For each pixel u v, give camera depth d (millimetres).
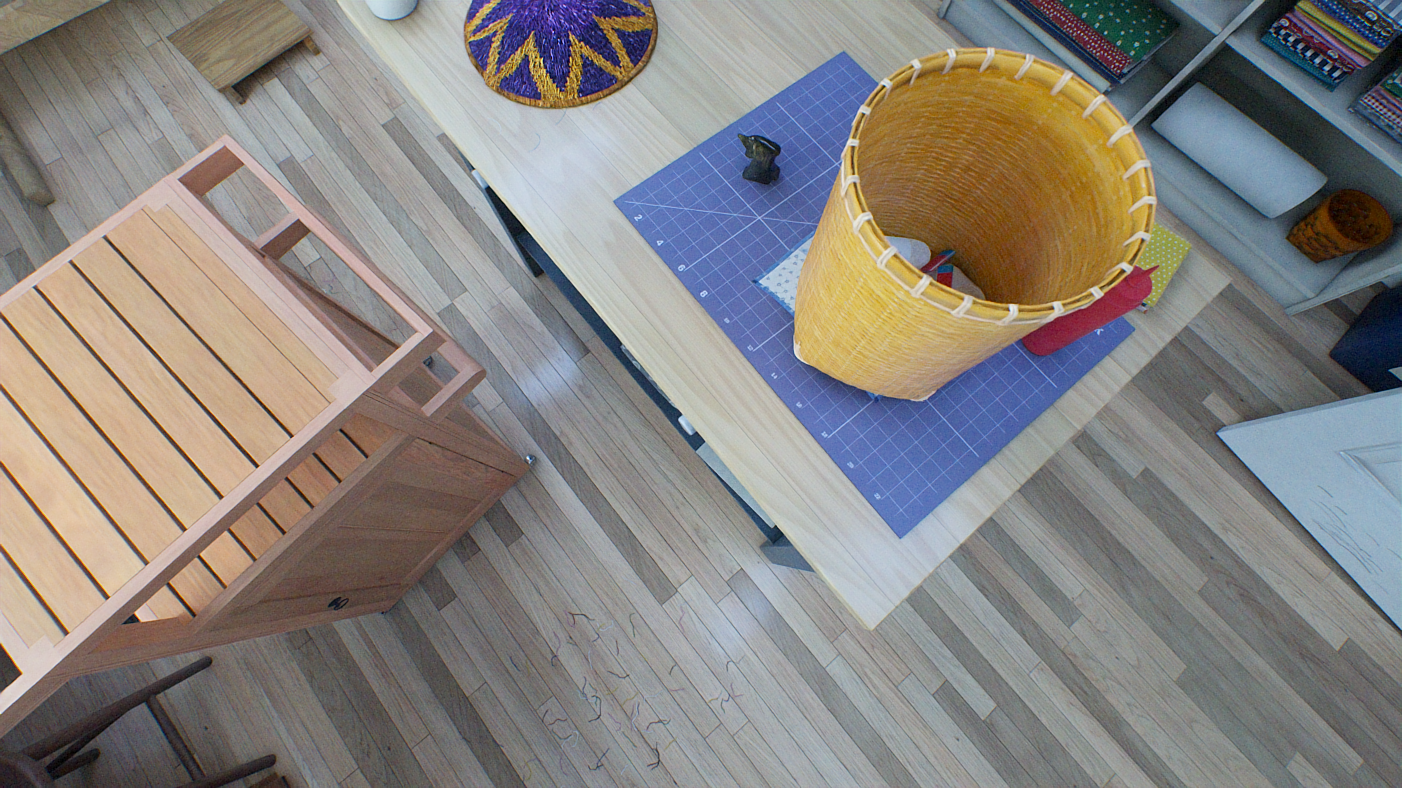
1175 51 1879
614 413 1662
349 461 930
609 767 1415
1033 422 752
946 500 721
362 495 961
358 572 1176
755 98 884
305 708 1435
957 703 1474
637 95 880
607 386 1684
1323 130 1714
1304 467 1512
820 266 593
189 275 815
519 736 1429
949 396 756
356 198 1835
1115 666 1507
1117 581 1567
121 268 816
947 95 553
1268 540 1607
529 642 1489
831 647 1503
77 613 691
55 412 757
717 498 1602
